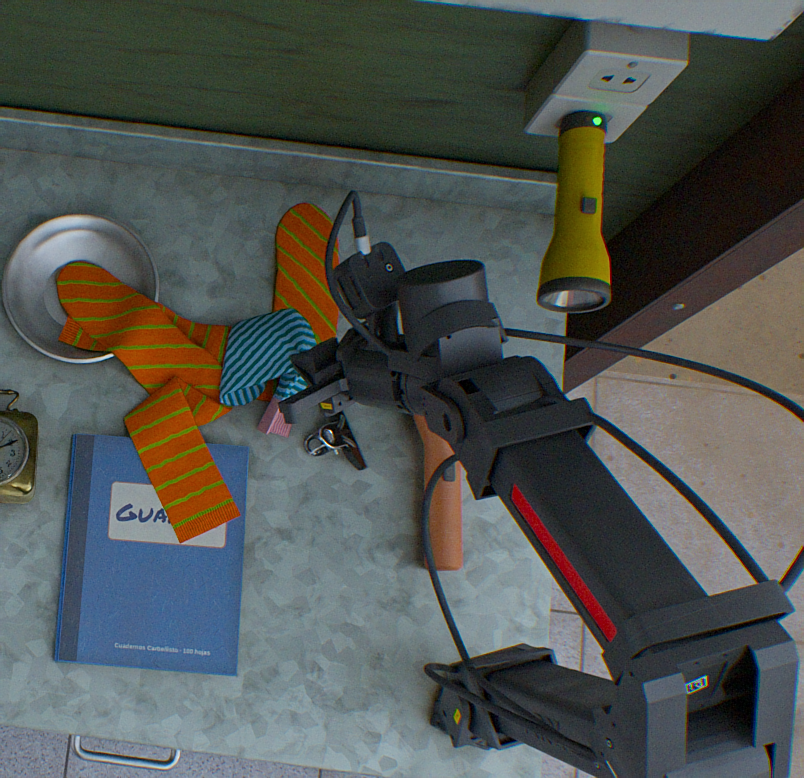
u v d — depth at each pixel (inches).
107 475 40.42
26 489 39.53
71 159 43.37
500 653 35.30
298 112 39.33
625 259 44.07
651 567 24.84
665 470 25.93
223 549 39.89
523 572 40.29
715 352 73.50
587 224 33.29
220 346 41.06
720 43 32.47
